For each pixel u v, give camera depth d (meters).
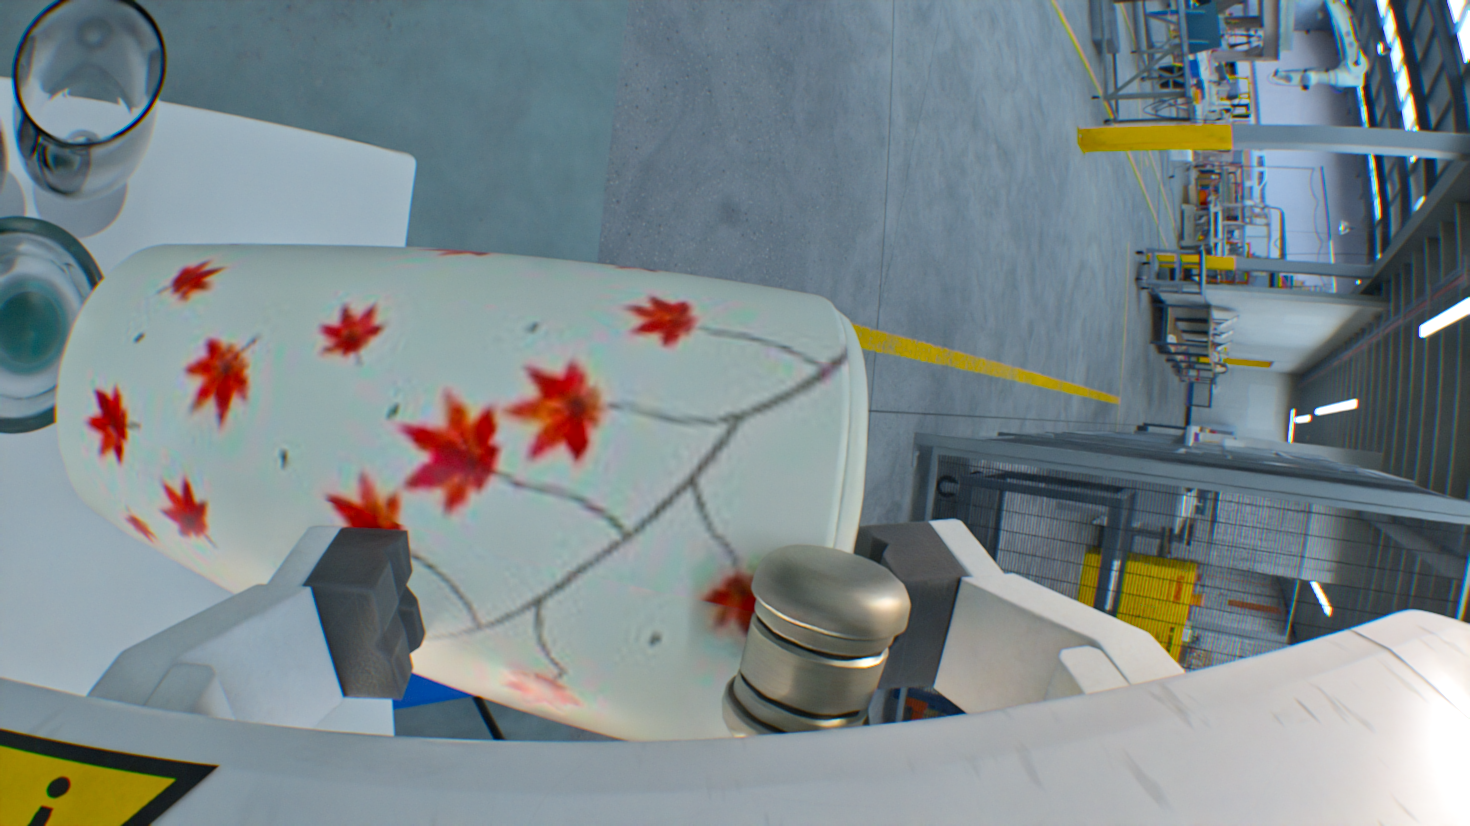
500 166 1.284
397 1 1.057
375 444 0.089
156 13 0.748
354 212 0.420
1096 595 2.553
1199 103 4.842
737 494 0.091
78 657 0.297
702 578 0.090
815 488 0.092
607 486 0.090
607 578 0.090
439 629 0.094
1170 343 8.760
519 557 0.089
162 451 0.089
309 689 0.075
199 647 0.060
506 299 0.101
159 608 0.340
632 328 0.100
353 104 1.037
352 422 0.089
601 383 0.094
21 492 0.272
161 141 0.314
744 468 0.092
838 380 0.100
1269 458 3.534
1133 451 3.180
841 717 0.075
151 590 0.336
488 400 0.091
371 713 0.458
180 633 0.061
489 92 1.238
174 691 0.053
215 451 0.089
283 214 0.383
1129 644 0.068
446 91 1.169
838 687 0.073
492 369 0.093
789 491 0.092
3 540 0.263
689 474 0.091
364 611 0.076
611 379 0.094
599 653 0.093
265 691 0.068
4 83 0.232
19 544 0.271
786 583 0.073
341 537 0.085
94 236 0.293
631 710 0.099
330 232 0.409
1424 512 1.598
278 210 0.380
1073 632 0.072
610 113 1.473
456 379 0.092
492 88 1.242
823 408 0.097
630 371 0.095
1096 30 5.294
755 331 0.104
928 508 2.791
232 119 0.345
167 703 0.051
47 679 0.280
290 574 0.076
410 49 1.097
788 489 0.092
